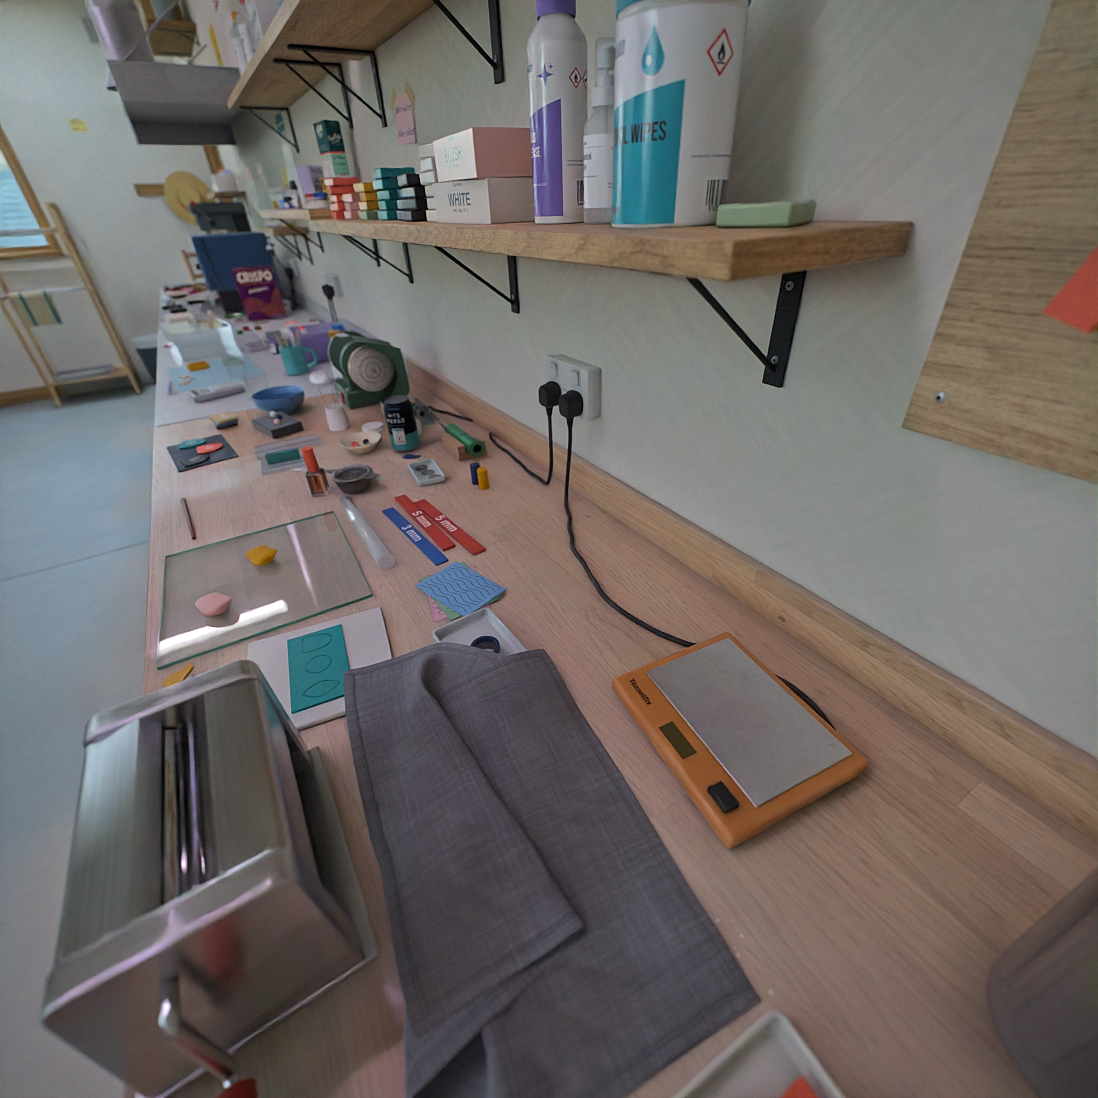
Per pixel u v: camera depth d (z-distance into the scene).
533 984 0.336
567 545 0.764
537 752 0.472
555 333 0.825
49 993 0.237
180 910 0.262
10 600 2.193
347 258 1.717
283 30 0.902
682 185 0.406
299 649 0.590
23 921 1.189
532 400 0.961
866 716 0.500
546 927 0.356
